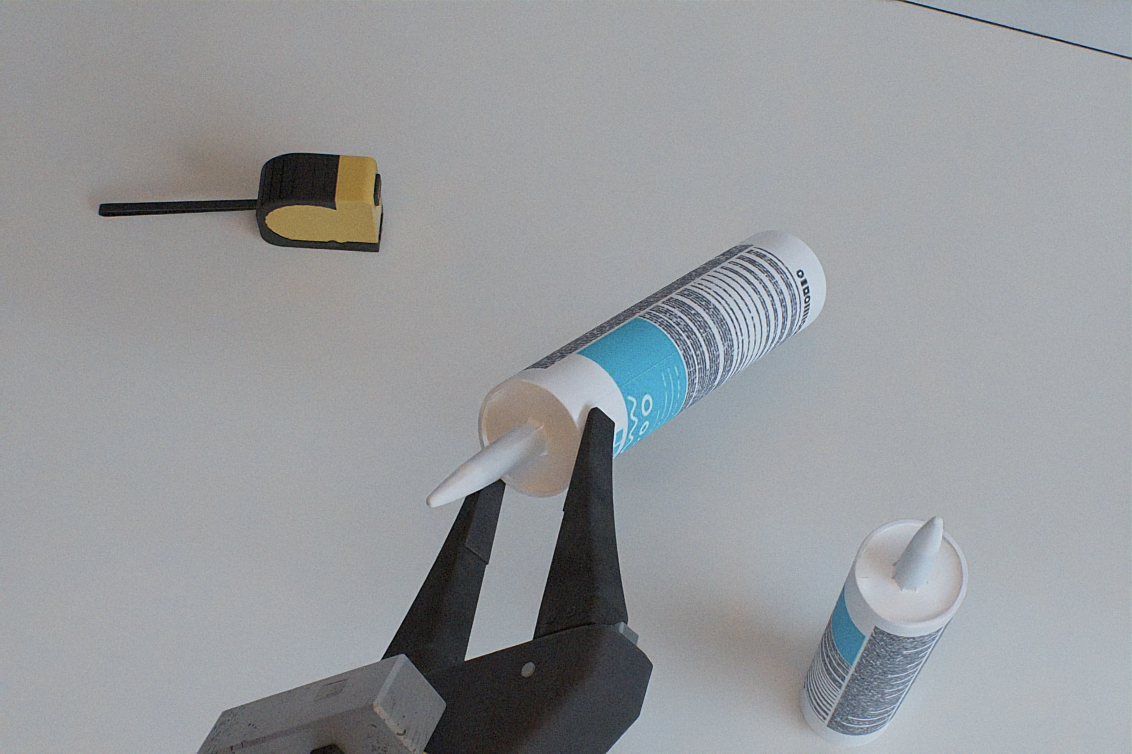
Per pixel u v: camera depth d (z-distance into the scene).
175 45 1.309
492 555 1.188
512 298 1.247
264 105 1.294
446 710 0.782
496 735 0.754
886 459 1.212
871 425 1.220
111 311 1.241
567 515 0.820
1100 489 1.207
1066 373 1.234
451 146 1.285
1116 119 1.297
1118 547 1.194
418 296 1.247
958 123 1.295
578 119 1.293
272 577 1.182
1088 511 1.202
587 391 0.863
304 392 1.223
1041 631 1.175
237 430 1.214
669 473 1.208
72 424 1.214
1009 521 1.199
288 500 1.199
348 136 1.286
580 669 0.748
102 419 1.216
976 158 1.286
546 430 0.863
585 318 1.243
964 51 1.314
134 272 1.251
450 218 1.266
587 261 1.257
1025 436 1.219
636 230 1.265
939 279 1.255
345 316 1.242
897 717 1.156
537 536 1.193
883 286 1.253
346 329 1.239
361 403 1.221
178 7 1.319
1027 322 1.245
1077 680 1.165
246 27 1.314
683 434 1.217
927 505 1.202
